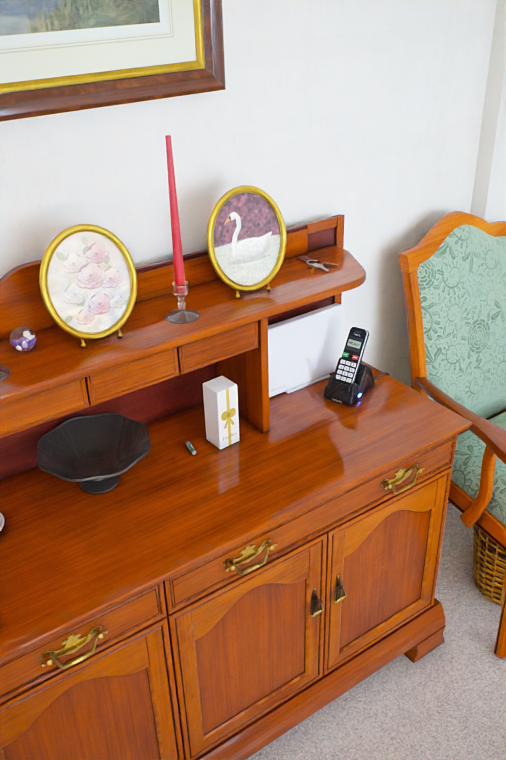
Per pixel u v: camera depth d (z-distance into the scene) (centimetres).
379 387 188.2
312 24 164.0
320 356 190.0
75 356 139.1
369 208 197.0
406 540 183.8
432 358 204.6
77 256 137.0
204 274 167.3
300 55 165.5
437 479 179.3
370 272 207.3
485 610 221.7
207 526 144.7
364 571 178.3
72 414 163.1
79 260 137.3
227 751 171.6
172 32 144.9
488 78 202.2
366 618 188.0
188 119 156.0
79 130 143.6
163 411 177.7
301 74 167.6
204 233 170.0
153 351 142.2
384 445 166.4
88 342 144.0
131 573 134.3
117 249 140.6
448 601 225.1
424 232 213.4
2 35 127.8
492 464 183.0
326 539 162.3
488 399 222.1
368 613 187.6
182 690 154.6
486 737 186.3
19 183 141.1
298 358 185.9
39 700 131.7
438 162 205.0
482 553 219.7
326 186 185.3
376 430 171.6
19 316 145.7
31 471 161.7
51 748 139.6
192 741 164.4
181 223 165.4
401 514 177.5
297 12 160.6
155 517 147.4
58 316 137.4
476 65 198.3
